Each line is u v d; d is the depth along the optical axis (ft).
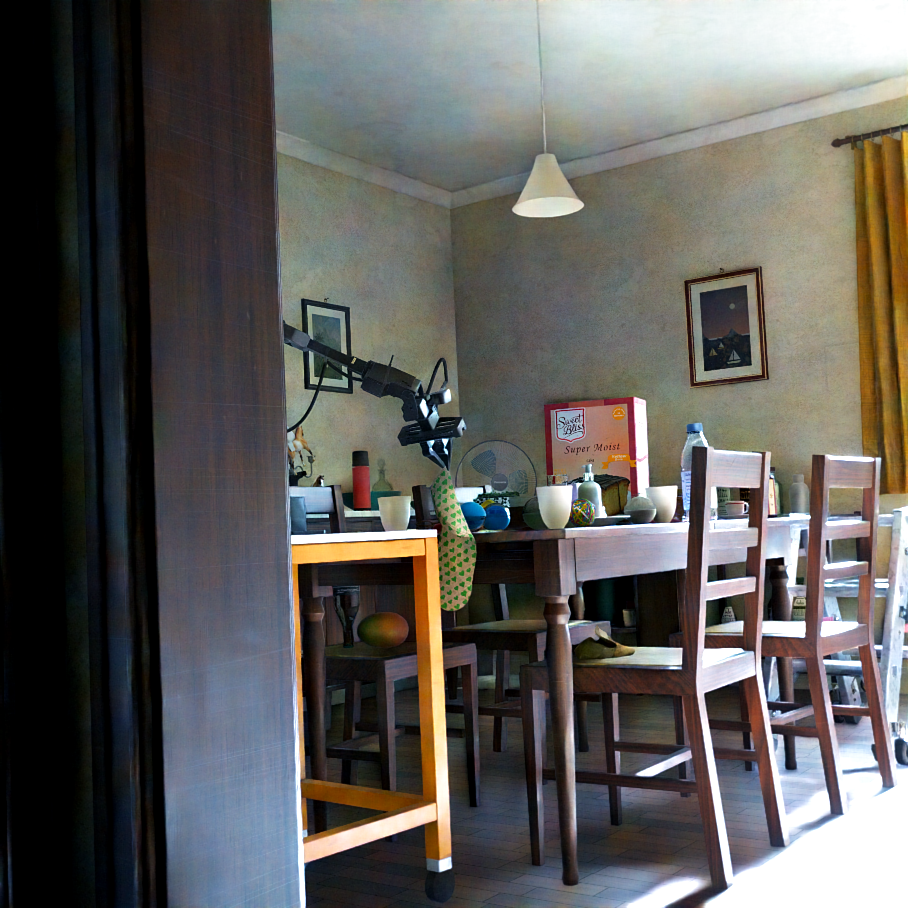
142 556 3.071
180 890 3.057
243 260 3.408
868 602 10.908
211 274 3.303
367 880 8.603
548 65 15.423
